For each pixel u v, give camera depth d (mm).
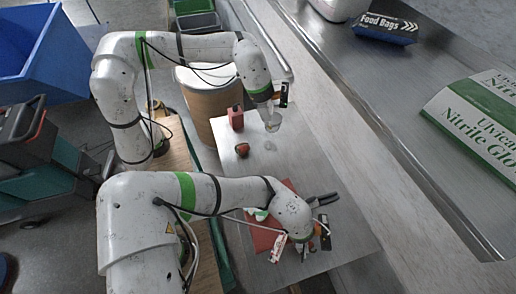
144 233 325
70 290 1537
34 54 1712
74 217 1836
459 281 612
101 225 334
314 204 999
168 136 1213
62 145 1608
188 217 439
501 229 268
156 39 656
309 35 537
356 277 1196
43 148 1327
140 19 3906
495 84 333
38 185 1420
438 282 682
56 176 1474
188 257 853
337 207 1011
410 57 486
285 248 906
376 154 807
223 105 1702
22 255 1664
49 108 2582
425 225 676
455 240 594
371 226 947
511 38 396
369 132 814
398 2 577
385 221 851
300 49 1170
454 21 473
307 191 1057
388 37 499
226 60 745
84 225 1799
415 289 785
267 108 774
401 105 395
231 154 1178
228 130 1277
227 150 1193
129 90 601
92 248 1698
